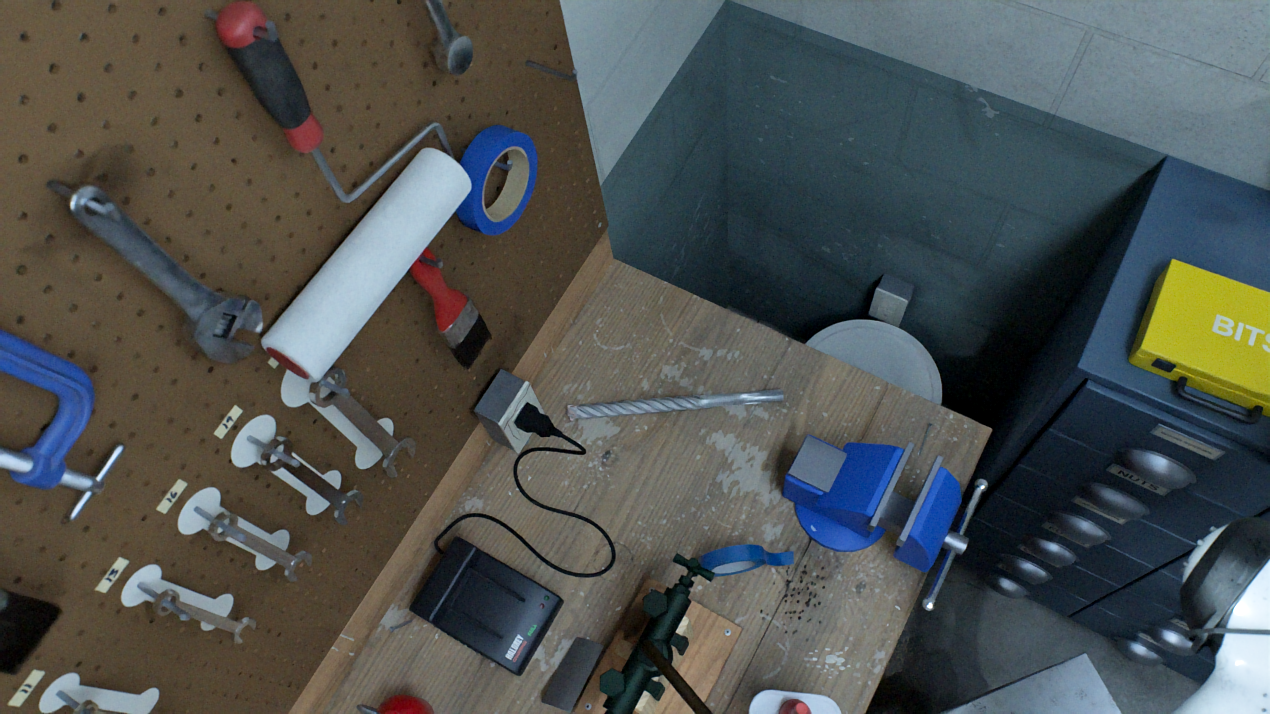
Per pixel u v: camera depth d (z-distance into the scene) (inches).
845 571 50.89
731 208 81.46
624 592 51.43
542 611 50.05
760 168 74.18
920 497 45.48
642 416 55.51
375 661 51.04
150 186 25.67
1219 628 28.65
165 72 24.55
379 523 46.42
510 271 47.36
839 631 49.66
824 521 51.03
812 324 92.03
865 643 49.31
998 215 64.52
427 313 41.83
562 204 49.42
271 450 33.44
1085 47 49.71
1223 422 46.44
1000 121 57.16
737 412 55.11
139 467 29.92
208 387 31.18
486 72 37.81
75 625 30.41
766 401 54.68
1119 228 58.41
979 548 76.49
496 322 48.44
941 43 54.39
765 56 62.93
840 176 69.82
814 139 67.71
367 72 31.50
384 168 31.72
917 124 61.04
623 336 57.74
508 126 41.13
